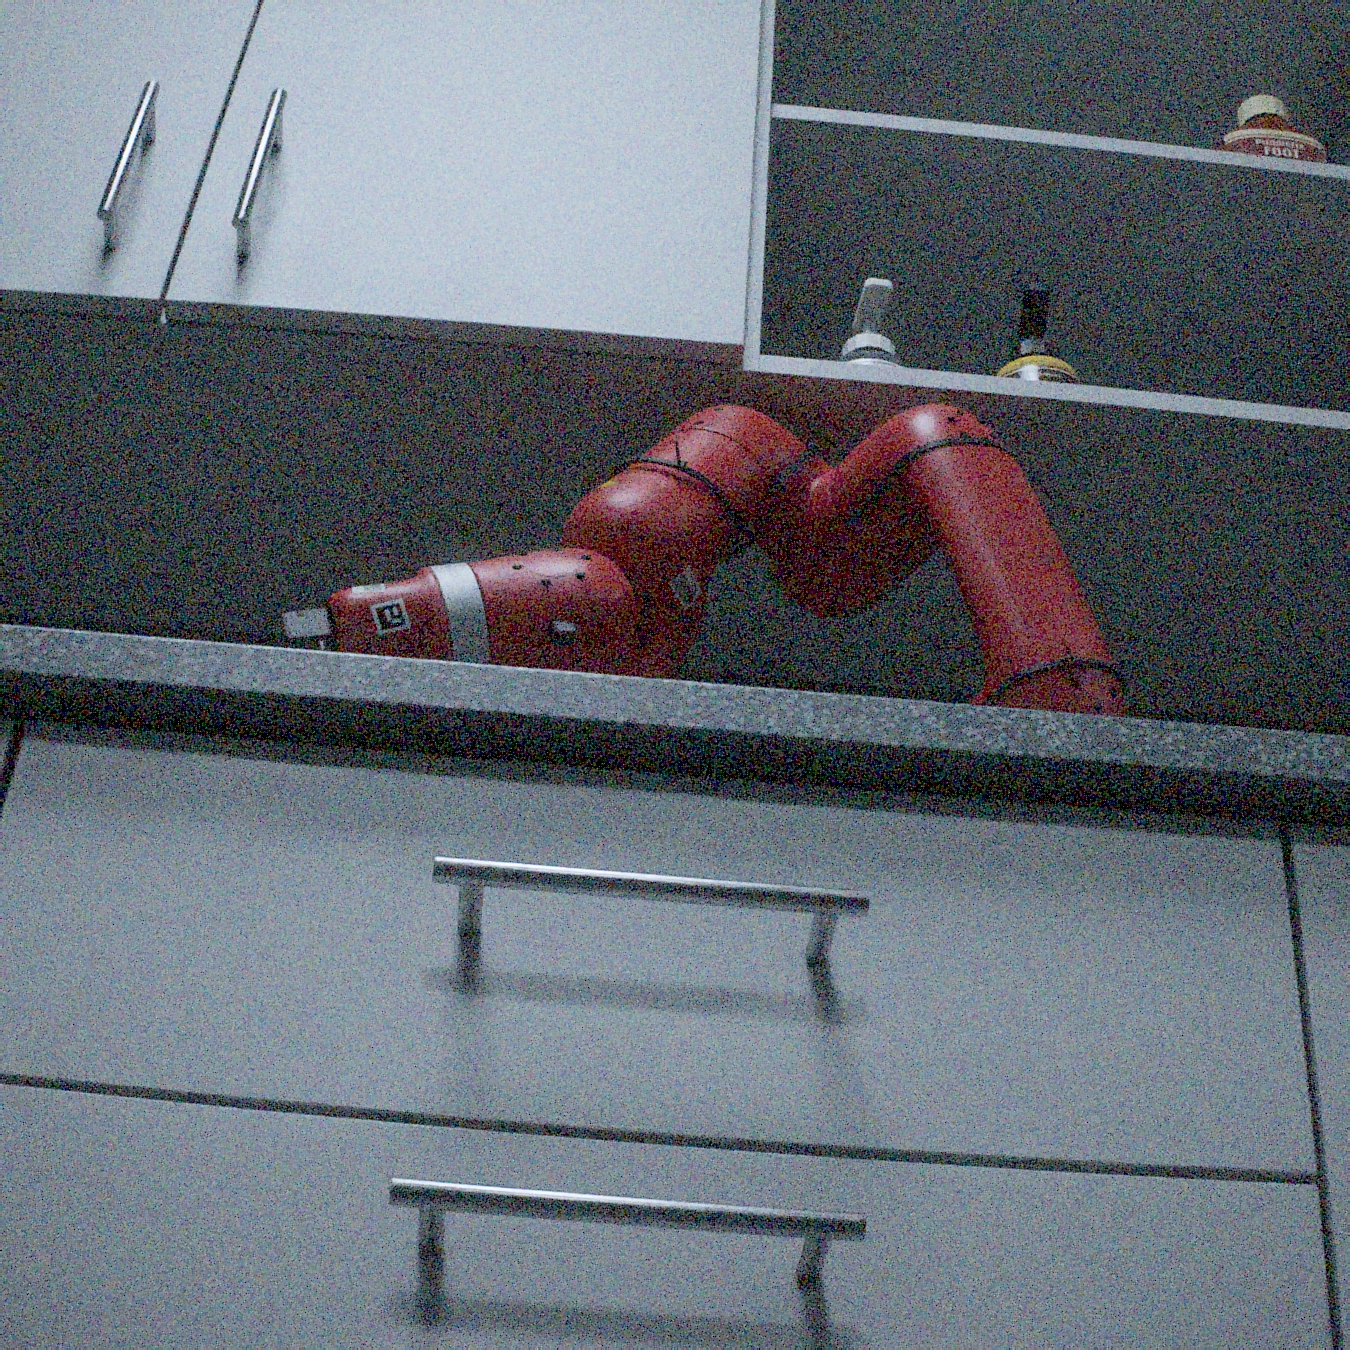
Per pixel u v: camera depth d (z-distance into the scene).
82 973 1.049
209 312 1.734
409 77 1.923
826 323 2.135
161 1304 0.950
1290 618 1.911
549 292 1.763
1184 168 2.003
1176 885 1.130
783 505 1.715
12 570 1.919
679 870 1.113
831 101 2.351
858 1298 0.979
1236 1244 1.008
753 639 1.948
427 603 1.519
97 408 1.798
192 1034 1.034
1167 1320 0.982
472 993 1.061
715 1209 0.952
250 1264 0.966
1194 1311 0.986
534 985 1.066
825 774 1.150
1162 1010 1.084
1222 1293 0.992
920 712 1.152
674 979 1.075
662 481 1.633
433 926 1.082
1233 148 2.154
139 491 1.856
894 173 2.020
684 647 1.647
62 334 1.748
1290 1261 1.005
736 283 1.786
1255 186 2.013
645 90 1.935
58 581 1.927
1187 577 1.884
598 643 1.543
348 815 1.118
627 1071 1.042
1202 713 1.992
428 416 1.795
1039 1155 1.030
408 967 1.067
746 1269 0.984
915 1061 1.057
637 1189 1.005
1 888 1.074
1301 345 2.131
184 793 1.117
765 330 2.143
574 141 1.883
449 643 1.517
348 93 1.903
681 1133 1.024
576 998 1.064
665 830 1.127
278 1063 1.029
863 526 1.682
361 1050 1.037
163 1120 1.006
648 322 1.750
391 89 1.911
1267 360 2.144
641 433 1.801
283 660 1.141
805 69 2.326
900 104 2.351
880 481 1.658
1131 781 1.147
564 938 1.084
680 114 1.917
